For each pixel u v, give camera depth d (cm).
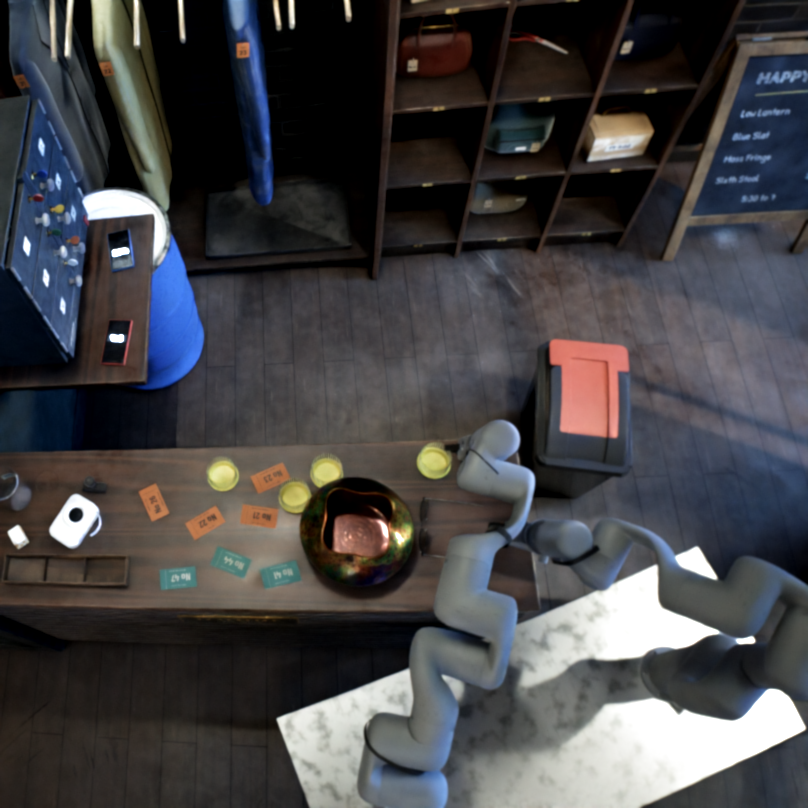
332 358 304.2
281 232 321.8
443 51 234.4
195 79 289.6
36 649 274.2
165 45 275.9
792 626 115.2
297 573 181.9
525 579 169.0
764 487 243.4
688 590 124.1
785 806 201.8
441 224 306.2
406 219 311.1
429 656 139.9
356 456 191.5
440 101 239.0
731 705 126.7
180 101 300.4
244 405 304.1
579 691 168.5
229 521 191.8
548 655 173.6
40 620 224.8
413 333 300.7
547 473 236.6
